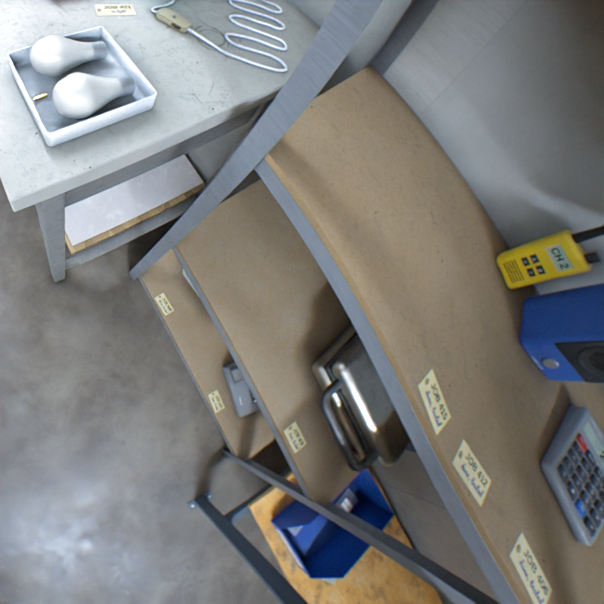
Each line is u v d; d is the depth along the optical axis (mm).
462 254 238
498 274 205
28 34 512
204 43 497
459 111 300
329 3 501
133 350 966
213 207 500
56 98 377
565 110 138
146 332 999
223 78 452
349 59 502
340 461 337
